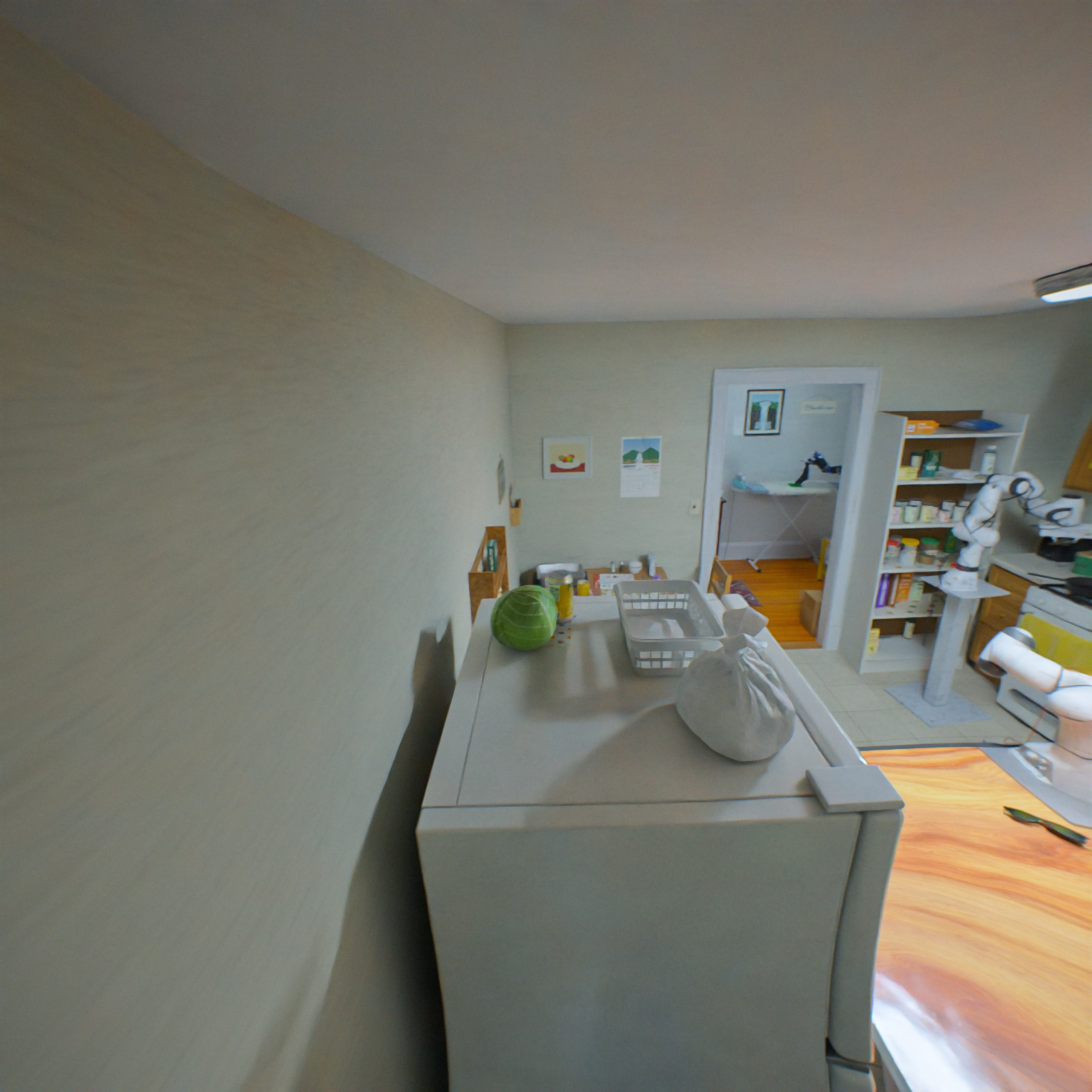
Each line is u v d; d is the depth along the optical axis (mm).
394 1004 901
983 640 3865
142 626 375
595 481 3973
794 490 5639
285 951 556
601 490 3996
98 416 344
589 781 846
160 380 399
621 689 1069
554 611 1185
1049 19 366
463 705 1034
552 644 1234
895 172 529
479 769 876
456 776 863
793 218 701
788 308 2594
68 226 342
